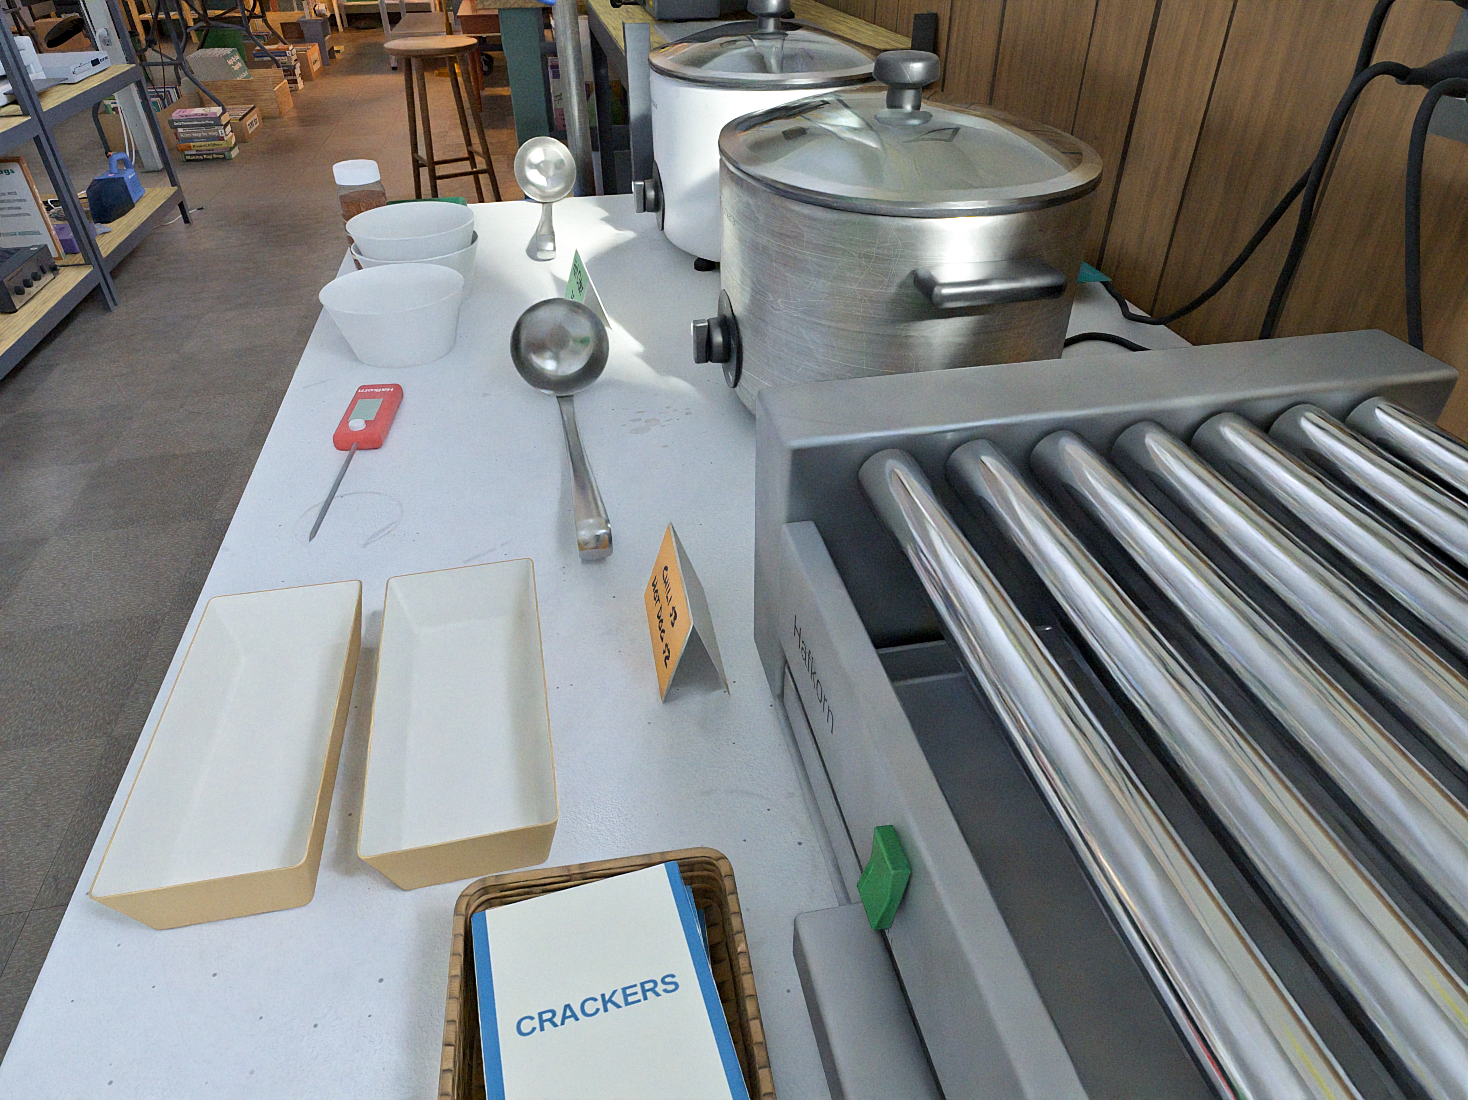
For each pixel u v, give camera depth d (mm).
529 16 1851
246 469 2071
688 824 394
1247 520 314
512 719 439
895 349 555
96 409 2316
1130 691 256
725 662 475
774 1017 327
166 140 4588
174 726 405
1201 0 759
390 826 377
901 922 268
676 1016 288
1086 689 419
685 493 606
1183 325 830
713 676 467
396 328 736
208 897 342
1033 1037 203
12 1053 319
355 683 465
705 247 925
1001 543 322
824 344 571
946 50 1232
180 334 2697
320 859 378
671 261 973
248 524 581
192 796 401
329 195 3883
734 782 412
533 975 299
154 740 389
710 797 406
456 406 709
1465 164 558
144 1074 313
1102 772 225
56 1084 310
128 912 338
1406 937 189
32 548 1832
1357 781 228
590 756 425
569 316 720
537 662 441
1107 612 275
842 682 302
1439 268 583
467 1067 302
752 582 529
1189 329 823
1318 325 682
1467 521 312
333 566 545
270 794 404
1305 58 664
